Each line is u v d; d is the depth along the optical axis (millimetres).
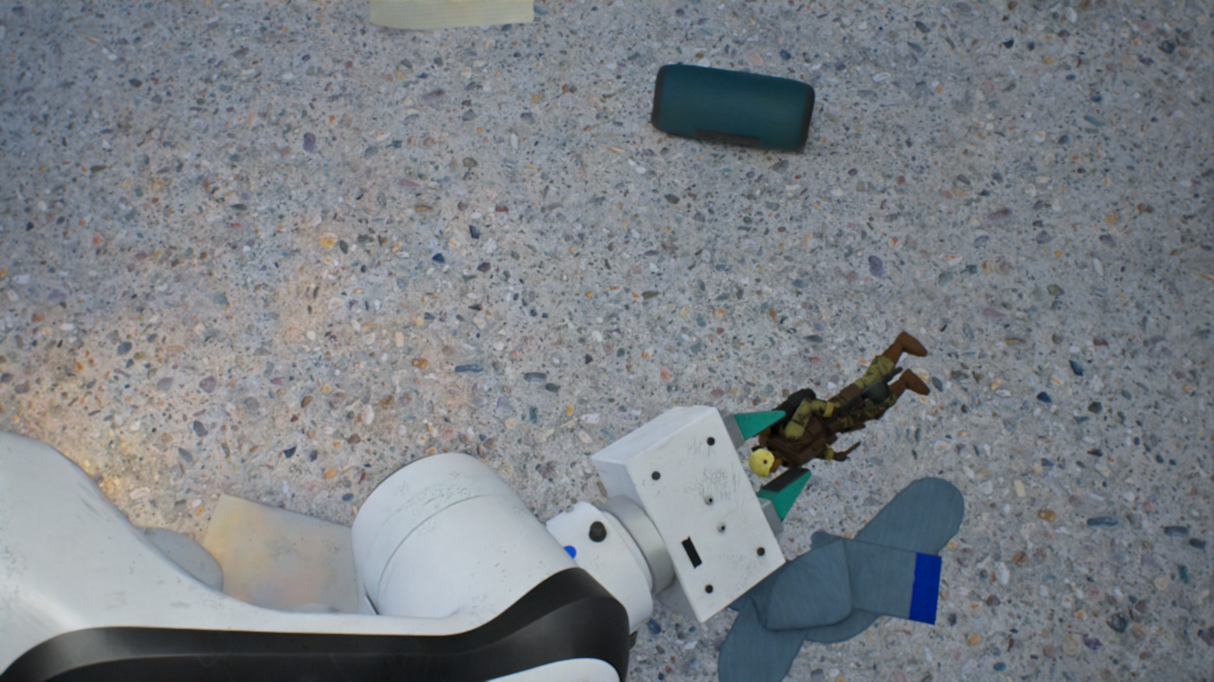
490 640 350
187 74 1060
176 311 971
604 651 377
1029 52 1036
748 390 926
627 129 1021
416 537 416
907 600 858
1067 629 848
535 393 932
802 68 1038
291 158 1022
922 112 1017
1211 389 913
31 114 1050
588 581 398
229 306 970
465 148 1020
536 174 1007
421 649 333
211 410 936
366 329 958
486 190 1003
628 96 1034
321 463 916
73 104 1052
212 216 1003
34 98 1056
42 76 1065
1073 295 947
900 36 1047
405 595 402
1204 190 978
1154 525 874
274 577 872
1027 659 841
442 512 423
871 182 993
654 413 922
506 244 983
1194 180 982
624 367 937
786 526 884
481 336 952
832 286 958
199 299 974
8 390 949
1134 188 982
